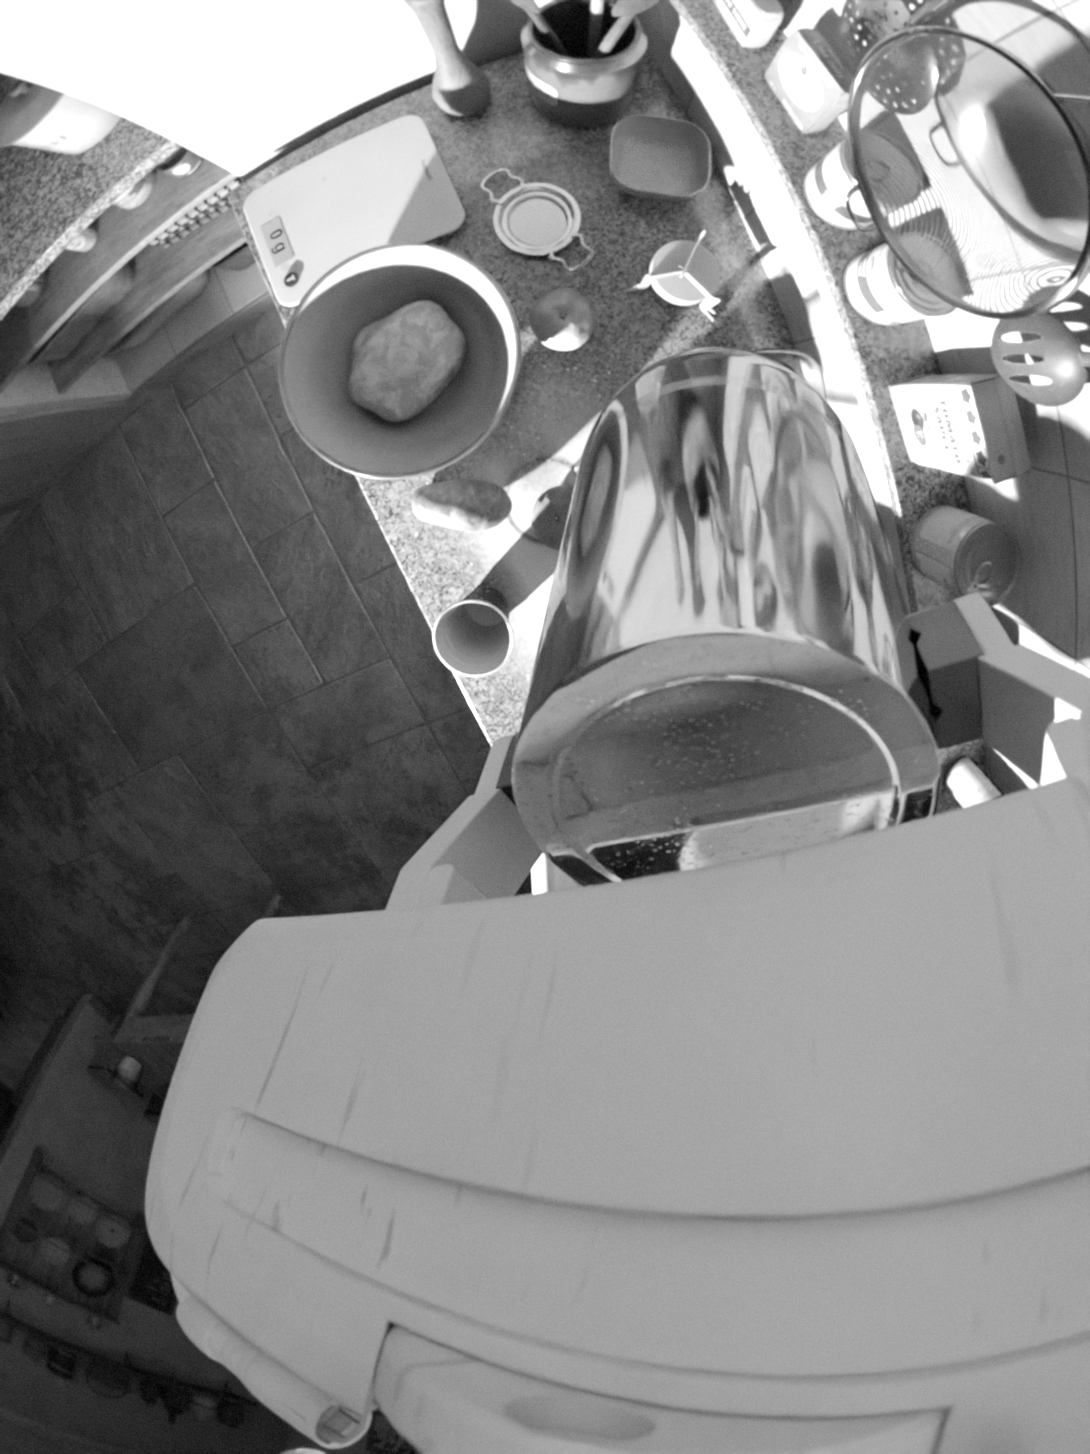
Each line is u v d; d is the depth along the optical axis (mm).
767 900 56
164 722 1830
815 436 111
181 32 152
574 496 138
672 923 61
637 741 80
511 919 74
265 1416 1821
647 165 422
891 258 281
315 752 1860
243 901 2240
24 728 1879
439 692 1740
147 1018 1743
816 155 298
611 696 75
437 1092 60
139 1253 2089
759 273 479
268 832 2040
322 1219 54
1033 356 259
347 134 402
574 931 67
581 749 83
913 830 53
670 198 424
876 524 100
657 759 81
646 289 500
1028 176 155
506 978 67
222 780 1937
